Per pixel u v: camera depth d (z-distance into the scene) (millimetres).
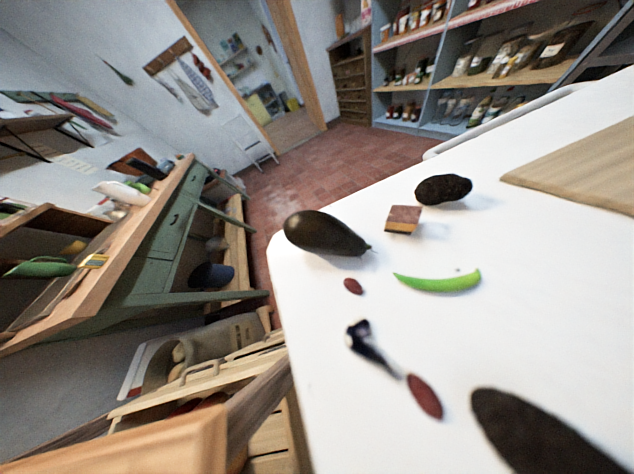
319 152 2188
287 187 1938
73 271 515
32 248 651
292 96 4503
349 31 1528
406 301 123
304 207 1554
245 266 1117
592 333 83
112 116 1469
